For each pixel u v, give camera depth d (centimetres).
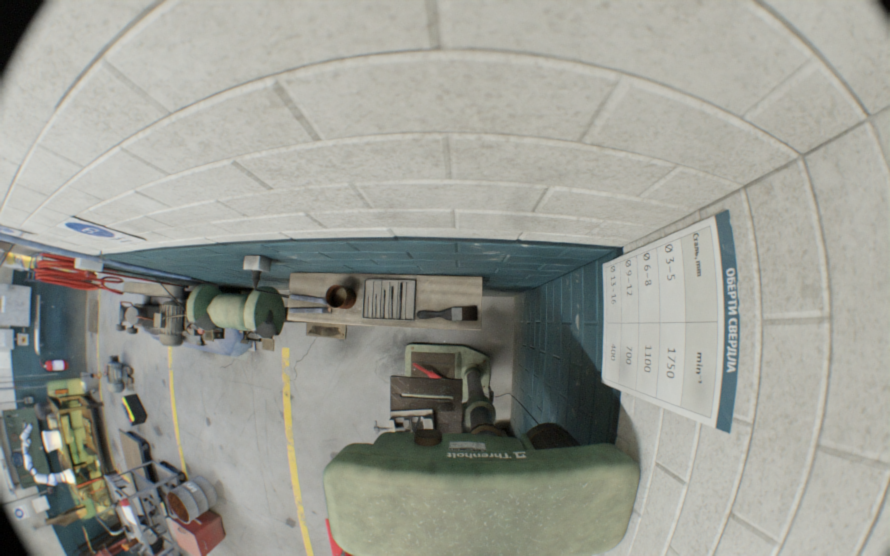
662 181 29.5
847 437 8.4
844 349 11.1
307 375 198.0
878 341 7.2
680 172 26.3
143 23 5.8
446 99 20.2
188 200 33.5
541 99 19.5
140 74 9.2
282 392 196.3
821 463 10.5
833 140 10.3
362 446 48.2
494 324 202.3
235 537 177.1
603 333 69.2
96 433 160.5
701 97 14.7
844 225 11.1
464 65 16.5
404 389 102.9
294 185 34.4
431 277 109.7
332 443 192.5
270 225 50.3
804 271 16.8
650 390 45.6
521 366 170.3
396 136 25.6
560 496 39.5
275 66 14.2
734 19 7.2
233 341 155.0
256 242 62.8
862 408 7.6
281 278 134.2
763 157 18.2
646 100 17.0
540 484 40.0
